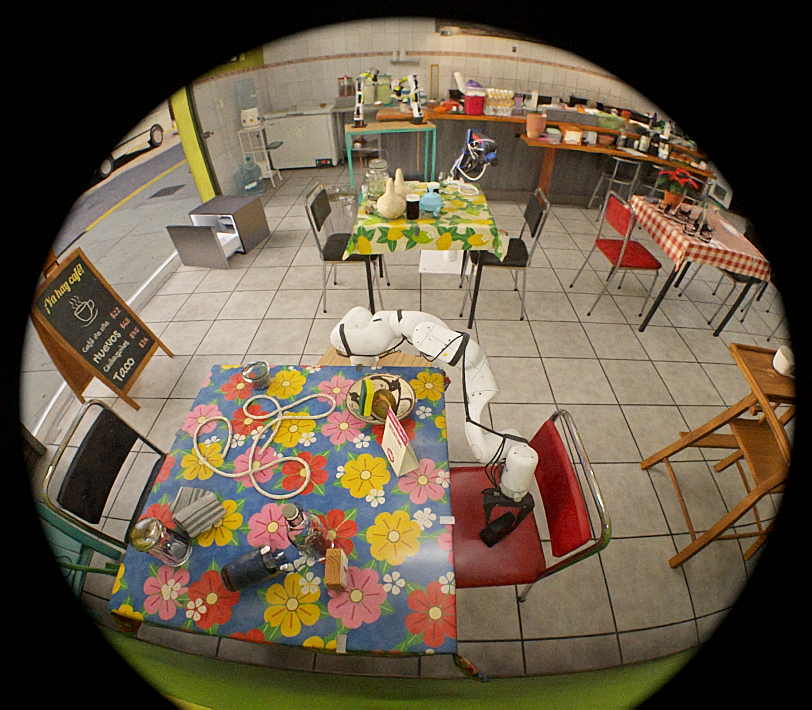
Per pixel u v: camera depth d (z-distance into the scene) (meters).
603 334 2.363
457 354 0.847
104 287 1.775
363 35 4.000
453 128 3.420
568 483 0.817
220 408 1.010
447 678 1.074
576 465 1.698
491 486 1.151
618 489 1.605
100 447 0.940
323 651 0.657
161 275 3.021
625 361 2.185
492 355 2.226
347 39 4.044
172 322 2.521
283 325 2.454
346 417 0.984
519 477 0.820
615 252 2.252
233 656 1.168
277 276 2.904
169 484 0.845
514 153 3.590
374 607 0.670
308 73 4.441
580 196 3.913
